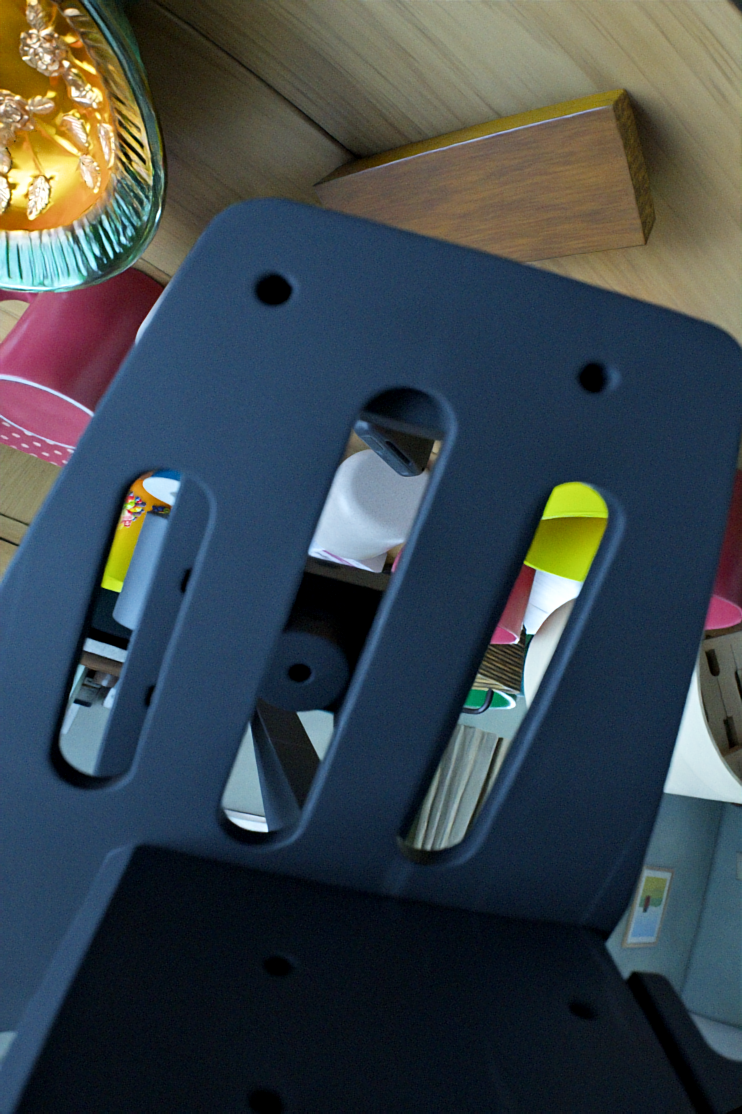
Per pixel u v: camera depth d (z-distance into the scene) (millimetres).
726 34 155
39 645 51
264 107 227
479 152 198
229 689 52
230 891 51
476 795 2846
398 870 55
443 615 51
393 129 224
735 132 187
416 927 52
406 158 210
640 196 195
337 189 231
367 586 78
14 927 56
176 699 52
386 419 53
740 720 440
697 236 231
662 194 219
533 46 180
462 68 194
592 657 52
